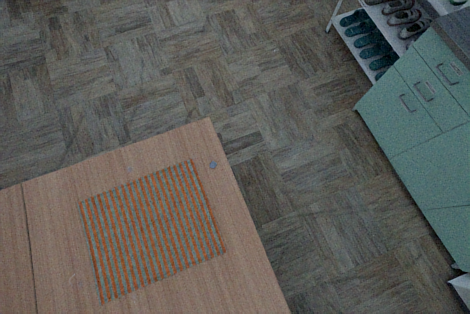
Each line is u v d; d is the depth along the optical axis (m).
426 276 1.570
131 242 0.880
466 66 1.071
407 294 1.537
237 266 0.860
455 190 1.342
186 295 0.832
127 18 2.195
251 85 1.991
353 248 1.615
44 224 0.900
